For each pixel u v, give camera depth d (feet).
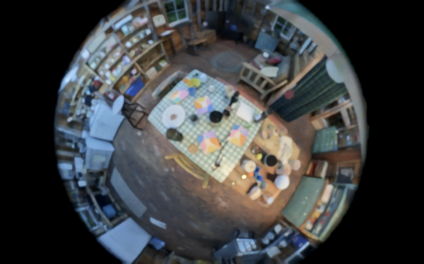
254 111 2.978
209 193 4.636
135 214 3.853
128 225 2.533
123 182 4.457
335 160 2.022
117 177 4.489
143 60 4.463
